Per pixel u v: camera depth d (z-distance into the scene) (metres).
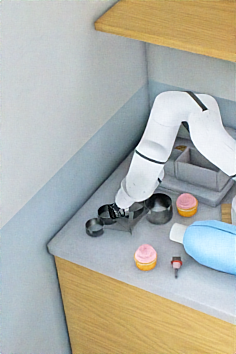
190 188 2.444
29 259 2.321
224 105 2.537
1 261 2.202
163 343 2.372
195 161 2.500
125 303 2.356
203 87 2.539
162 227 2.370
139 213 2.399
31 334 2.448
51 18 2.091
